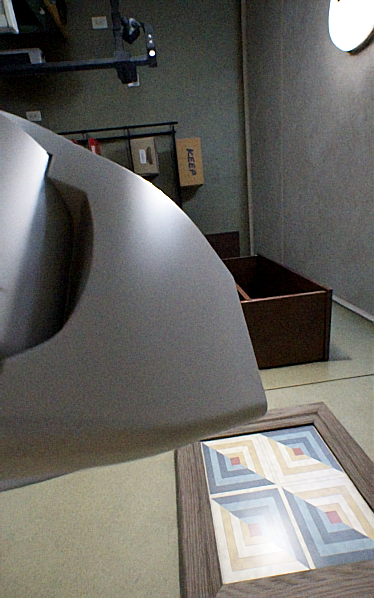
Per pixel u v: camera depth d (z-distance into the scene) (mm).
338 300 1487
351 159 1297
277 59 1904
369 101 1152
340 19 1108
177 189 2697
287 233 2088
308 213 1746
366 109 1172
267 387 890
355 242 1340
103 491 618
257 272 1621
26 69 1722
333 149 1420
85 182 77
